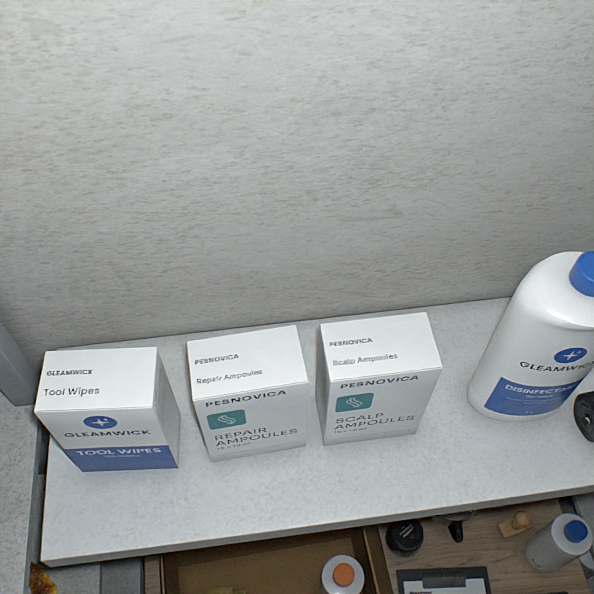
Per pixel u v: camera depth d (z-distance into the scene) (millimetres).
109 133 497
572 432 676
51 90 458
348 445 670
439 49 472
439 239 665
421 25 453
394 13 443
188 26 431
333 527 640
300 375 550
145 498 639
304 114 507
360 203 603
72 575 923
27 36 421
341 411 601
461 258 699
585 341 540
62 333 718
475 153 567
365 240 651
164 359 730
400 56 473
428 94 506
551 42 479
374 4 435
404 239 658
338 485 646
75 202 553
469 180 596
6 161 505
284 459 662
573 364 575
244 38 444
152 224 589
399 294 743
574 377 602
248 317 741
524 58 488
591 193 635
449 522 1159
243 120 504
